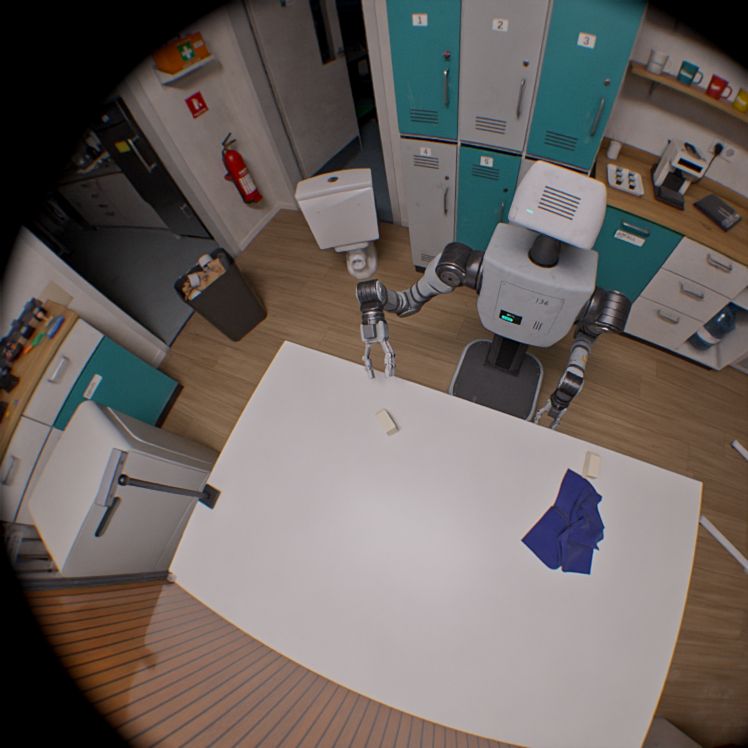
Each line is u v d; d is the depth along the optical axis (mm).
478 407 892
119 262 2329
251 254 2207
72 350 962
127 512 788
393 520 777
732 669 1107
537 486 807
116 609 444
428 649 659
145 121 1079
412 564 737
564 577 718
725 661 1132
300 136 1966
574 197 488
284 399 905
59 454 704
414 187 1415
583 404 1704
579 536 739
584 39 625
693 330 1497
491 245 719
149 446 879
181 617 567
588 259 706
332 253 2168
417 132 1136
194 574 707
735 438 1612
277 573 721
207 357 1845
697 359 1692
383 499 797
